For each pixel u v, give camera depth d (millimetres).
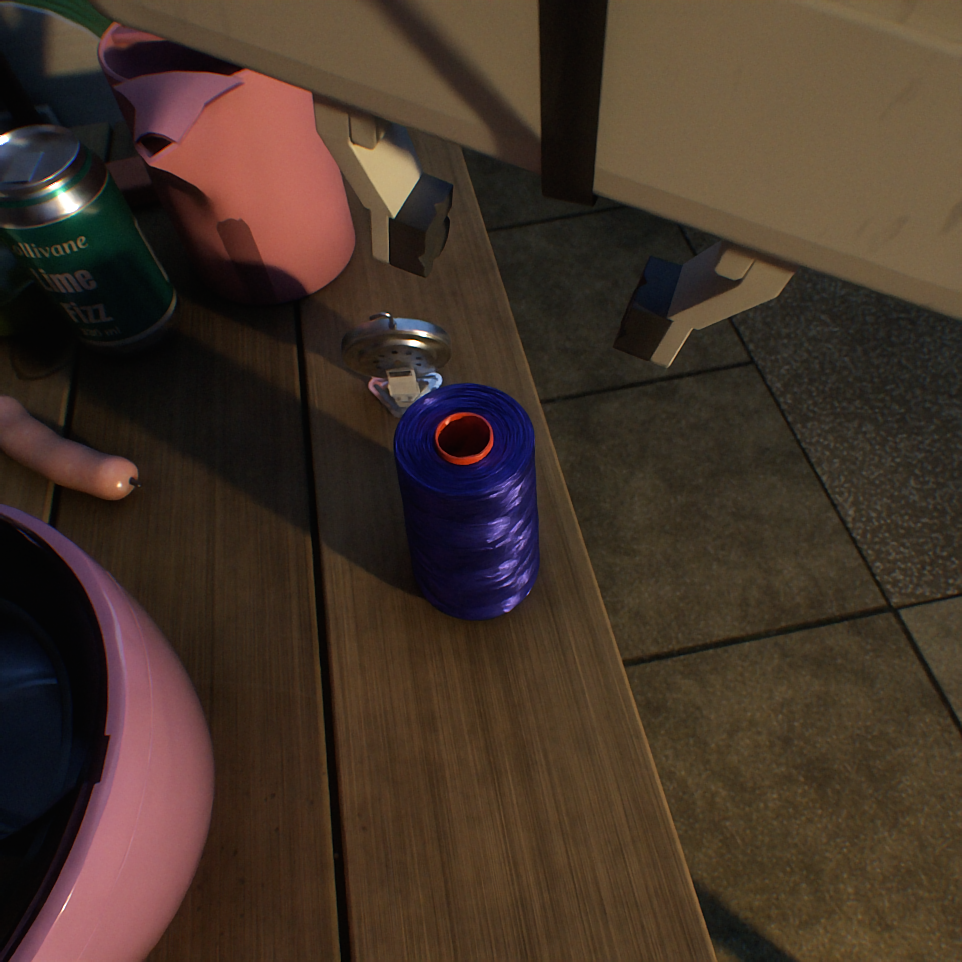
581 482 1413
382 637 328
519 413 251
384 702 311
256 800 292
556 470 373
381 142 150
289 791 293
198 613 339
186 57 412
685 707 1166
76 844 171
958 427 1439
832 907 1007
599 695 308
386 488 372
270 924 268
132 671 197
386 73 117
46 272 363
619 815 282
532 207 1891
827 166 103
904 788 1085
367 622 332
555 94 105
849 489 1374
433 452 246
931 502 1349
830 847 1047
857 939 985
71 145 350
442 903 269
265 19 117
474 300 446
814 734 1134
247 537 360
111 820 177
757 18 91
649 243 1790
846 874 1028
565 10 92
